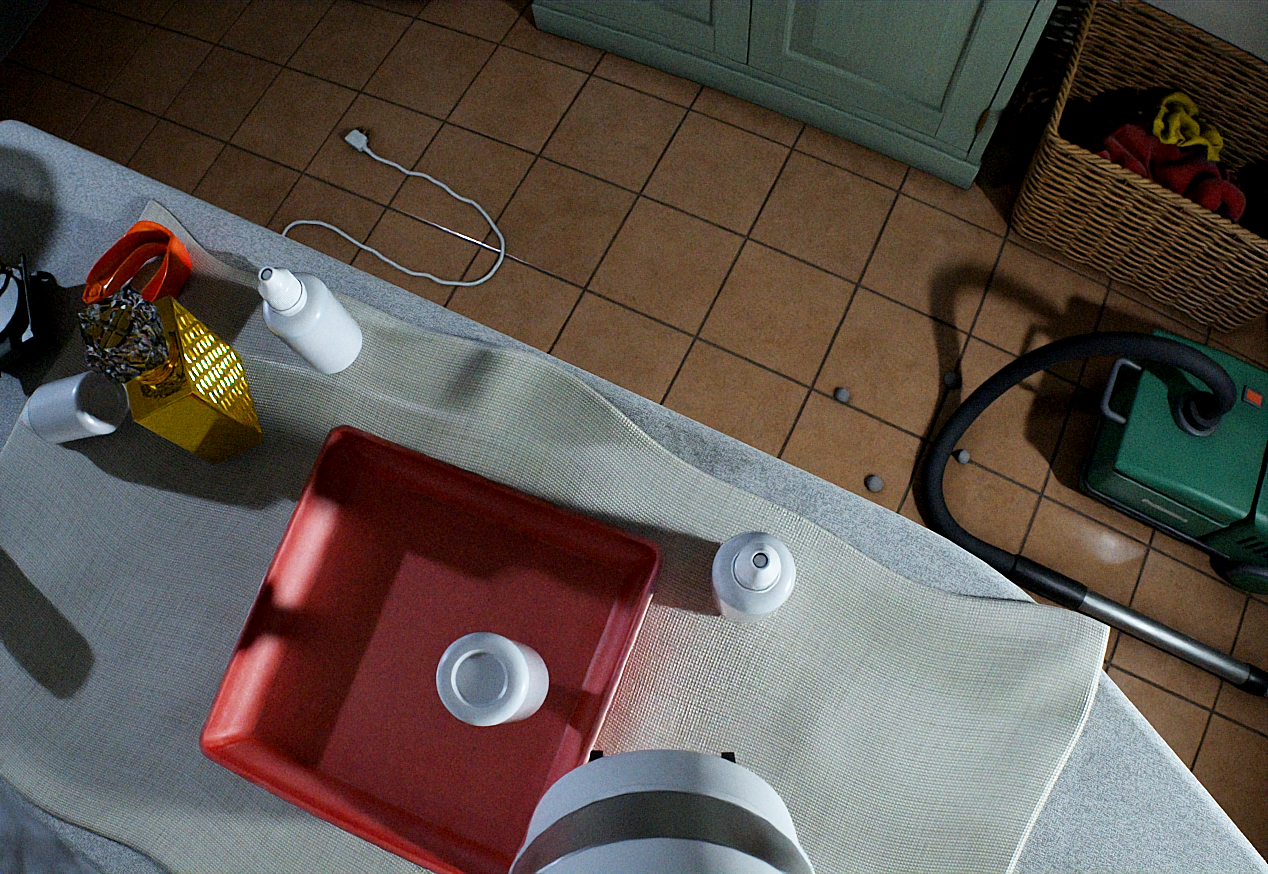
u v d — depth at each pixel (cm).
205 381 41.8
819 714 41.4
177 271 48.7
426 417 47.0
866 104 140.1
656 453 45.7
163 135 161.9
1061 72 150.3
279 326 42.4
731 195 148.8
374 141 157.0
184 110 163.2
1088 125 148.6
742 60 144.8
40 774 42.5
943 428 132.3
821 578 43.4
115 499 46.9
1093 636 41.4
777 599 37.3
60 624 45.0
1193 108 130.9
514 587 42.9
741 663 42.4
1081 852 38.7
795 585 43.4
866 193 147.5
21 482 47.6
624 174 151.2
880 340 139.8
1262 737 117.6
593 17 151.9
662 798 18.8
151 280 48.4
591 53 159.4
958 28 115.4
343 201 153.6
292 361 48.5
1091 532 129.0
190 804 41.9
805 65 138.5
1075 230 133.5
